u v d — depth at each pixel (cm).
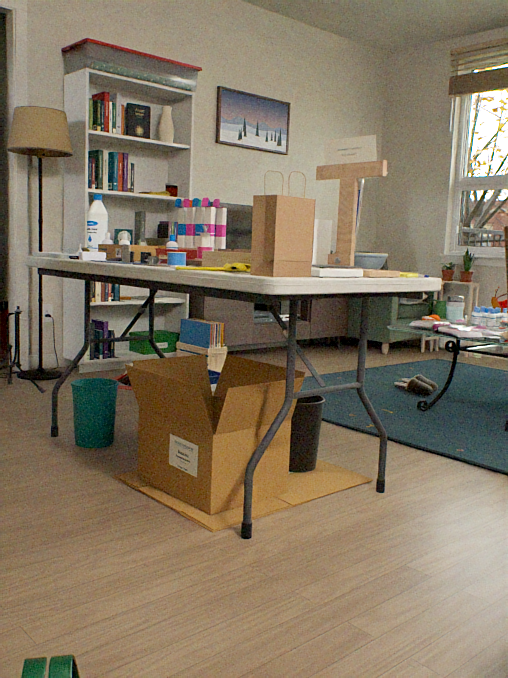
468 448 283.0
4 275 522.7
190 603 153.5
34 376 389.3
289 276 173.3
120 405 336.4
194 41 469.5
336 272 182.5
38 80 400.1
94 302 411.2
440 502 222.5
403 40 568.4
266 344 550.7
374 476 245.6
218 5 479.1
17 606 149.3
